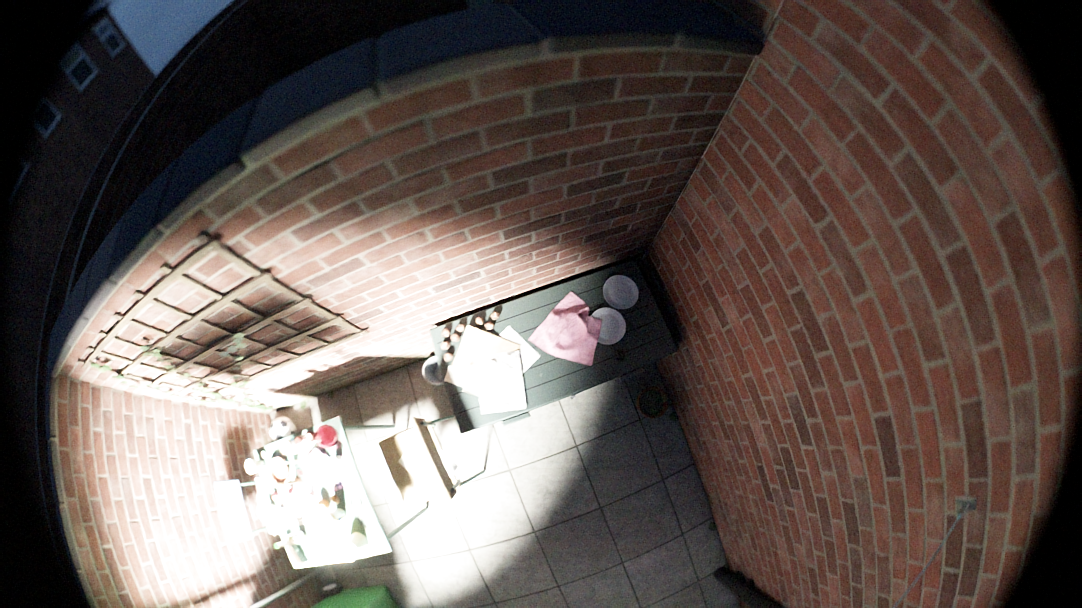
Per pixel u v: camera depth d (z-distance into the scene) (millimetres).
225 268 625
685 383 1782
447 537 1771
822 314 730
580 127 742
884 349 526
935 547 268
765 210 832
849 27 293
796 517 953
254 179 472
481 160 738
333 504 1189
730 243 1055
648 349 1557
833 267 647
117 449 535
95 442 404
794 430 940
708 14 550
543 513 1839
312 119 422
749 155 800
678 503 1844
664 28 485
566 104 653
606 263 1710
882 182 418
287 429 1800
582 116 703
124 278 374
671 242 1459
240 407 1553
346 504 1195
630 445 1975
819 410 802
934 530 294
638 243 1604
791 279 820
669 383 2013
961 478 253
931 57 158
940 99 190
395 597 1591
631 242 1555
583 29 464
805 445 887
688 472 1909
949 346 326
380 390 2066
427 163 678
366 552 1124
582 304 1623
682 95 708
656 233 1558
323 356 1439
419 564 1694
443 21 492
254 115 427
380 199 719
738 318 1150
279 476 1200
